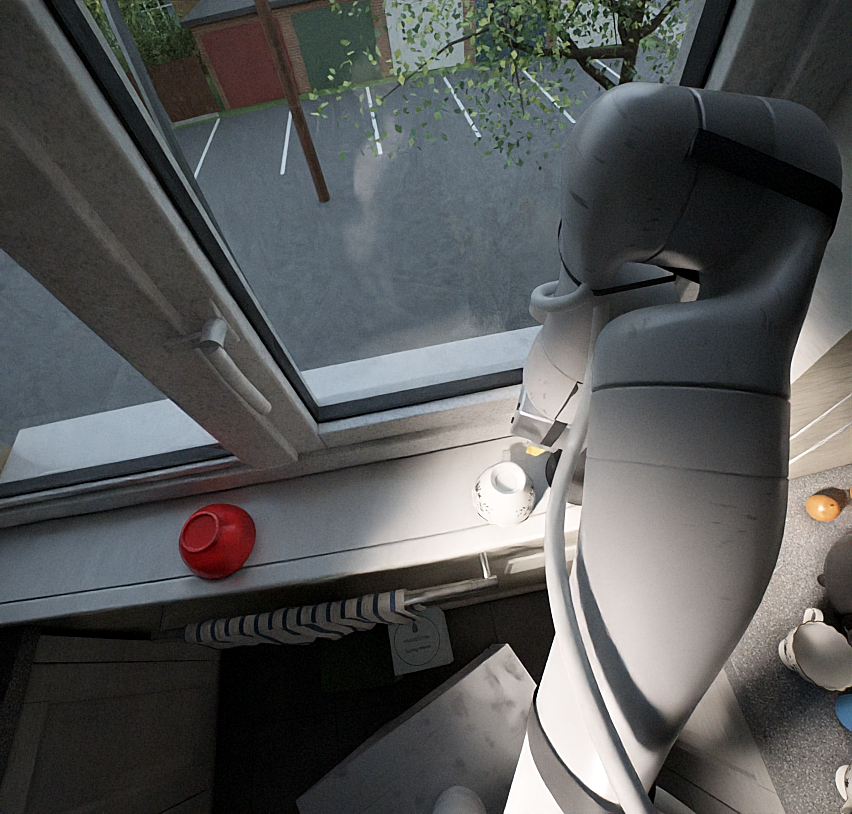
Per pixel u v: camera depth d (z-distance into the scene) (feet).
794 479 2.455
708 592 0.372
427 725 2.242
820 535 2.252
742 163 0.412
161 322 1.139
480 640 4.659
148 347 1.208
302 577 1.853
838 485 2.398
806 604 2.067
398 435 2.032
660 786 3.240
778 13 0.764
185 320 1.207
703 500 0.384
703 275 0.578
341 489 2.082
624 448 0.442
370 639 4.217
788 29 0.791
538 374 0.913
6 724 2.147
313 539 1.950
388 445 2.013
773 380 0.395
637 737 0.364
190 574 1.903
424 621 3.986
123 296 1.041
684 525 0.388
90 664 2.836
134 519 2.089
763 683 1.900
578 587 0.471
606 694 0.392
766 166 0.411
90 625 2.754
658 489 0.406
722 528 0.376
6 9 0.583
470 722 2.231
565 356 0.797
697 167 0.434
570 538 2.621
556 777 0.404
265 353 1.447
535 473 2.026
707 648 0.367
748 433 0.384
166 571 1.919
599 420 0.489
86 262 0.939
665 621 0.380
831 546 2.211
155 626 3.157
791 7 0.757
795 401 1.347
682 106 0.427
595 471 0.482
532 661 4.479
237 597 2.533
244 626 2.086
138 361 1.249
